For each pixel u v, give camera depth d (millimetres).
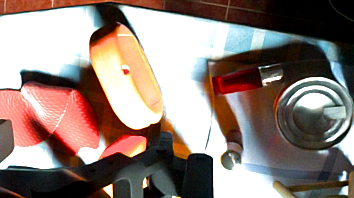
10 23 457
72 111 456
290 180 409
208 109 416
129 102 340
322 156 395
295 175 407
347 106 340
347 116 342
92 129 455
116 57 335
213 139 420
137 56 385
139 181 132
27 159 496
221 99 409
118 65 335
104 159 128
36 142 481
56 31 443
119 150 352
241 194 428
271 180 415
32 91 441
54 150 481
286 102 355
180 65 413
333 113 343
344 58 368
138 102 342
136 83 347
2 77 478
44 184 103
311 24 1169
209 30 396
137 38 419
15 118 481
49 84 461
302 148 356
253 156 414
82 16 430
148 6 1291
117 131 451
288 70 383
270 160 410
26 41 456
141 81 366
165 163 143
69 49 443
